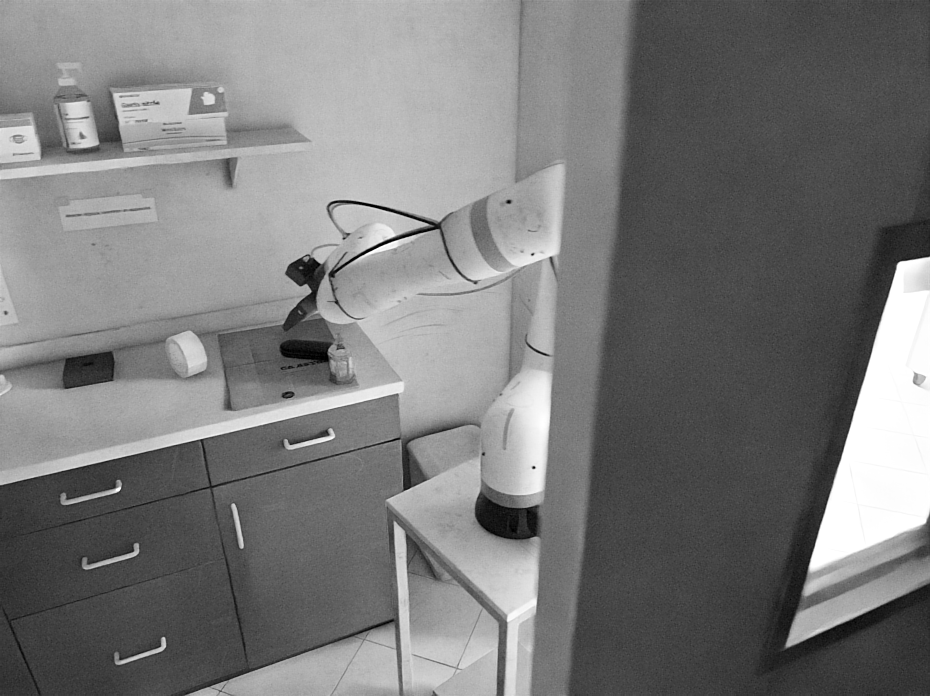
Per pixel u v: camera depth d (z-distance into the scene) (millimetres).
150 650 1766
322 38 1799
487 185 2178
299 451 1714
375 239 1351
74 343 1827
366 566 1964
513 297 2378
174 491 1613
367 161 1983
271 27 1737
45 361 1814
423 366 2355
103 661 1719
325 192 1968
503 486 1254
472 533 1303
